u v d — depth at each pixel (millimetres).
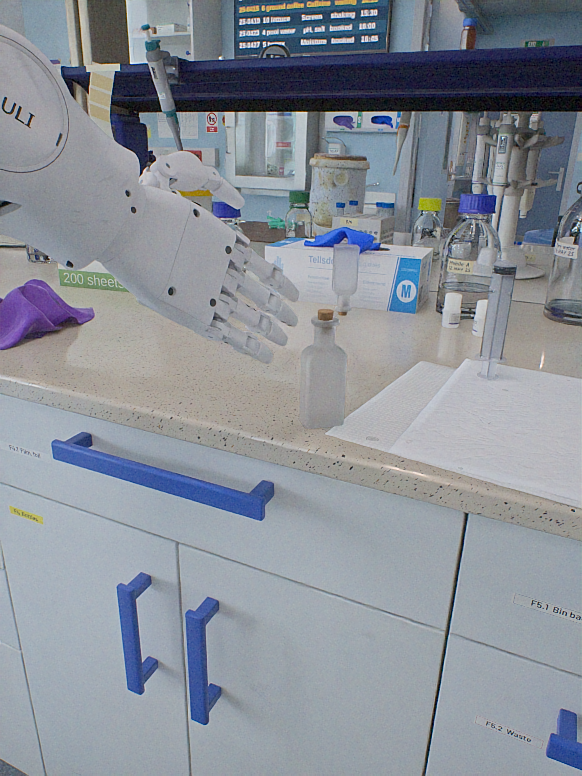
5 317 753
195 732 754
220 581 641
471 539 494
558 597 478
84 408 584
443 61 902
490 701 541
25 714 936
